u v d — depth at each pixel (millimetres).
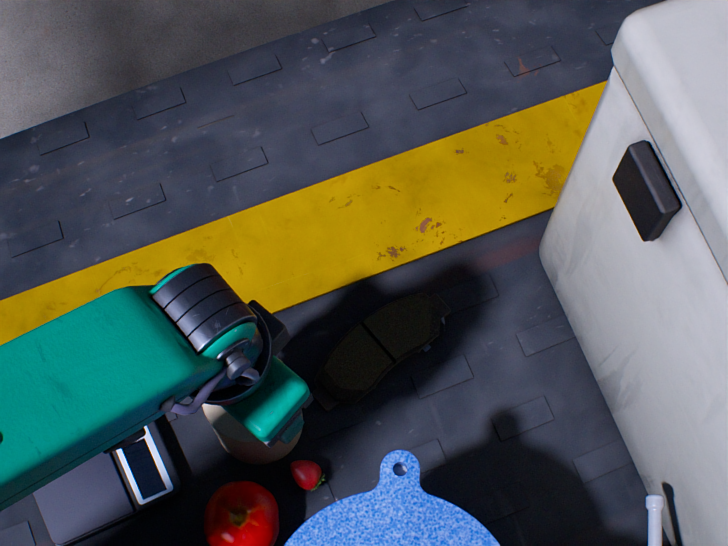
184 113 1111
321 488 964
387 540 776
